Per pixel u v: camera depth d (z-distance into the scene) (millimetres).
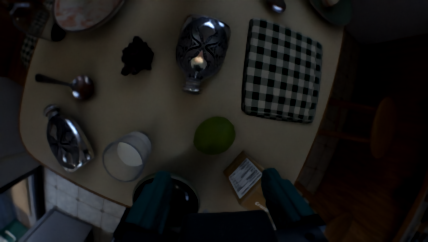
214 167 311
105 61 255
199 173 307
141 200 96
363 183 904
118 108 268
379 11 772
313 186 1298
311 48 321
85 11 223
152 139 285
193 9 274
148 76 273
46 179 861
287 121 330
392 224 548
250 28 295
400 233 383
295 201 93
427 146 518
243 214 51
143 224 76
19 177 596
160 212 104
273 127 325
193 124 296
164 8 264
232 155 315
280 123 328
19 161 575
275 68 309
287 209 88
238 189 236
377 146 584
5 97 423
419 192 389
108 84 260
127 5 250
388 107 580
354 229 786
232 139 259
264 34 299
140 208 88
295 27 314
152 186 113
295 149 342
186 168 301
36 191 781
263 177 144
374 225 663
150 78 274
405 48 782
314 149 1247
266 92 310
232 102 305
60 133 212
